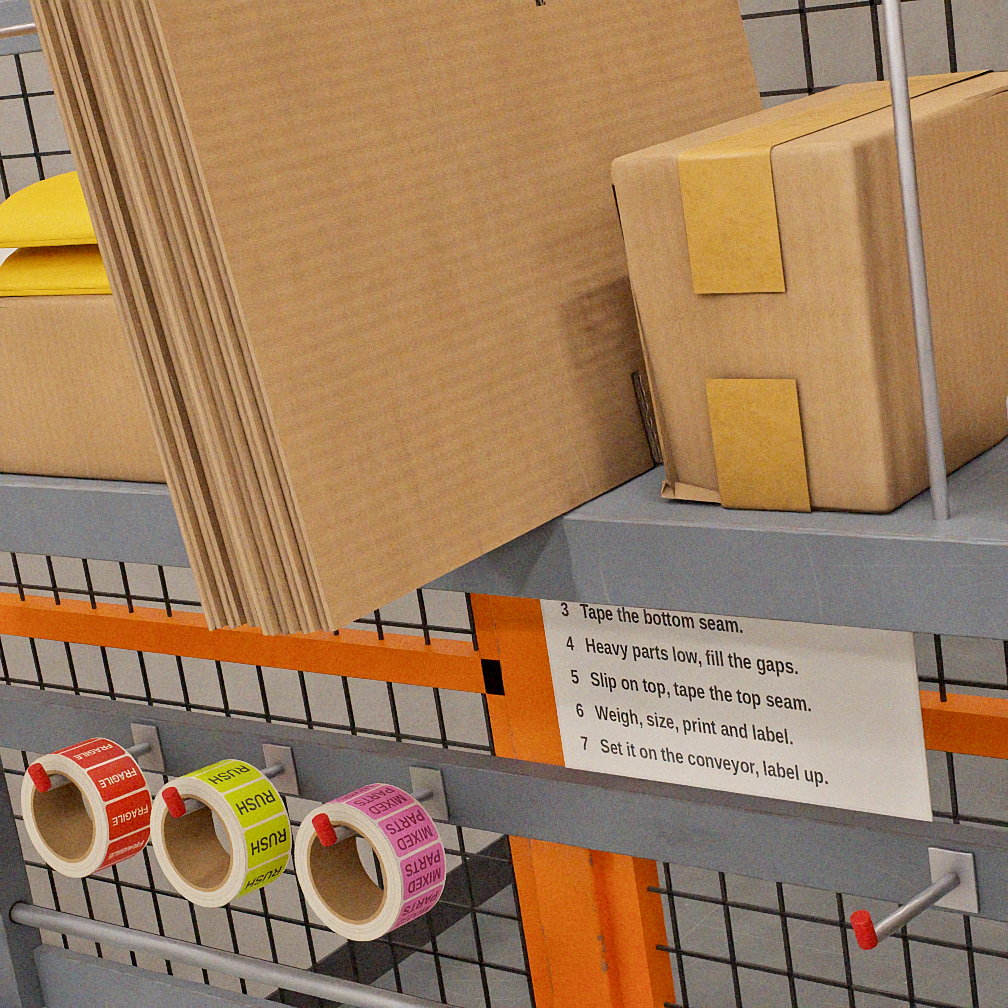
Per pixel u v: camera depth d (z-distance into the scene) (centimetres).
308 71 95.5
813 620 99.2
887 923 126.1
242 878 159.1
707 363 102.0
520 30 107.2
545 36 108.7
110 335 124.6
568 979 172.1
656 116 115.4
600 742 147.4
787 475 100.5
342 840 156.9
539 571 108.3
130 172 91.0
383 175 98.6
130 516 126.1
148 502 124.7
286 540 93.2
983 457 105.4
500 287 104.3
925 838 133.9
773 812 140.7
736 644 137.9
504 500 103.1
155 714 177.3
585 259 109.6
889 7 90.7
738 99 121.7
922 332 94.3
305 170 94.8
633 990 170.3
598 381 109.5
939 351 101.3
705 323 101.3
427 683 173.9
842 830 137.5
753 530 99.7
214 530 95.4
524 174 106.4
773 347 99.2
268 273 92.5
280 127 93.9
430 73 101.7
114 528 127.3
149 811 171.1
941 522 96.2
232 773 161.8
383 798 152.6
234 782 160.8
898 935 154.7
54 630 201.3
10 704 187.5
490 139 104.7
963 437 103.7
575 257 109.0
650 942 168.7
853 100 109.5
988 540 92.7
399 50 100.2
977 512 96.8
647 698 143.8
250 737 169.6
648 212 100.9
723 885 163.2
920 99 105.8
